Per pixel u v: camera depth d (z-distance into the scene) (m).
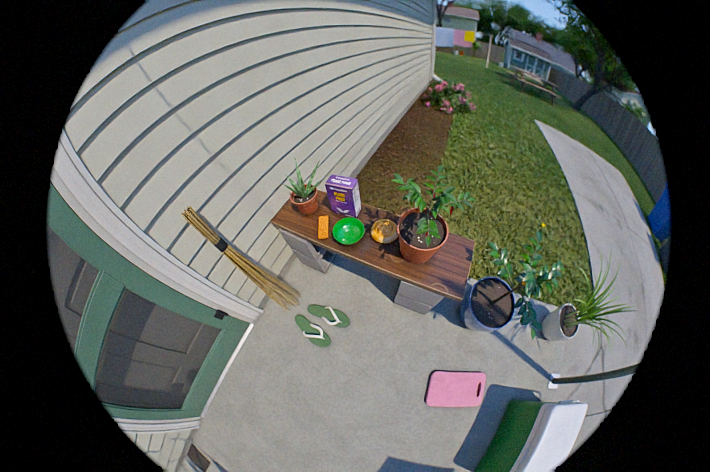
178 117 0.383
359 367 0.874
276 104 0.719
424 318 0.996
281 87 0.703
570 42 5.289
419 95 3.063
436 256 0.763
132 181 0.309
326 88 0.966
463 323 0.939
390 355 0.899
